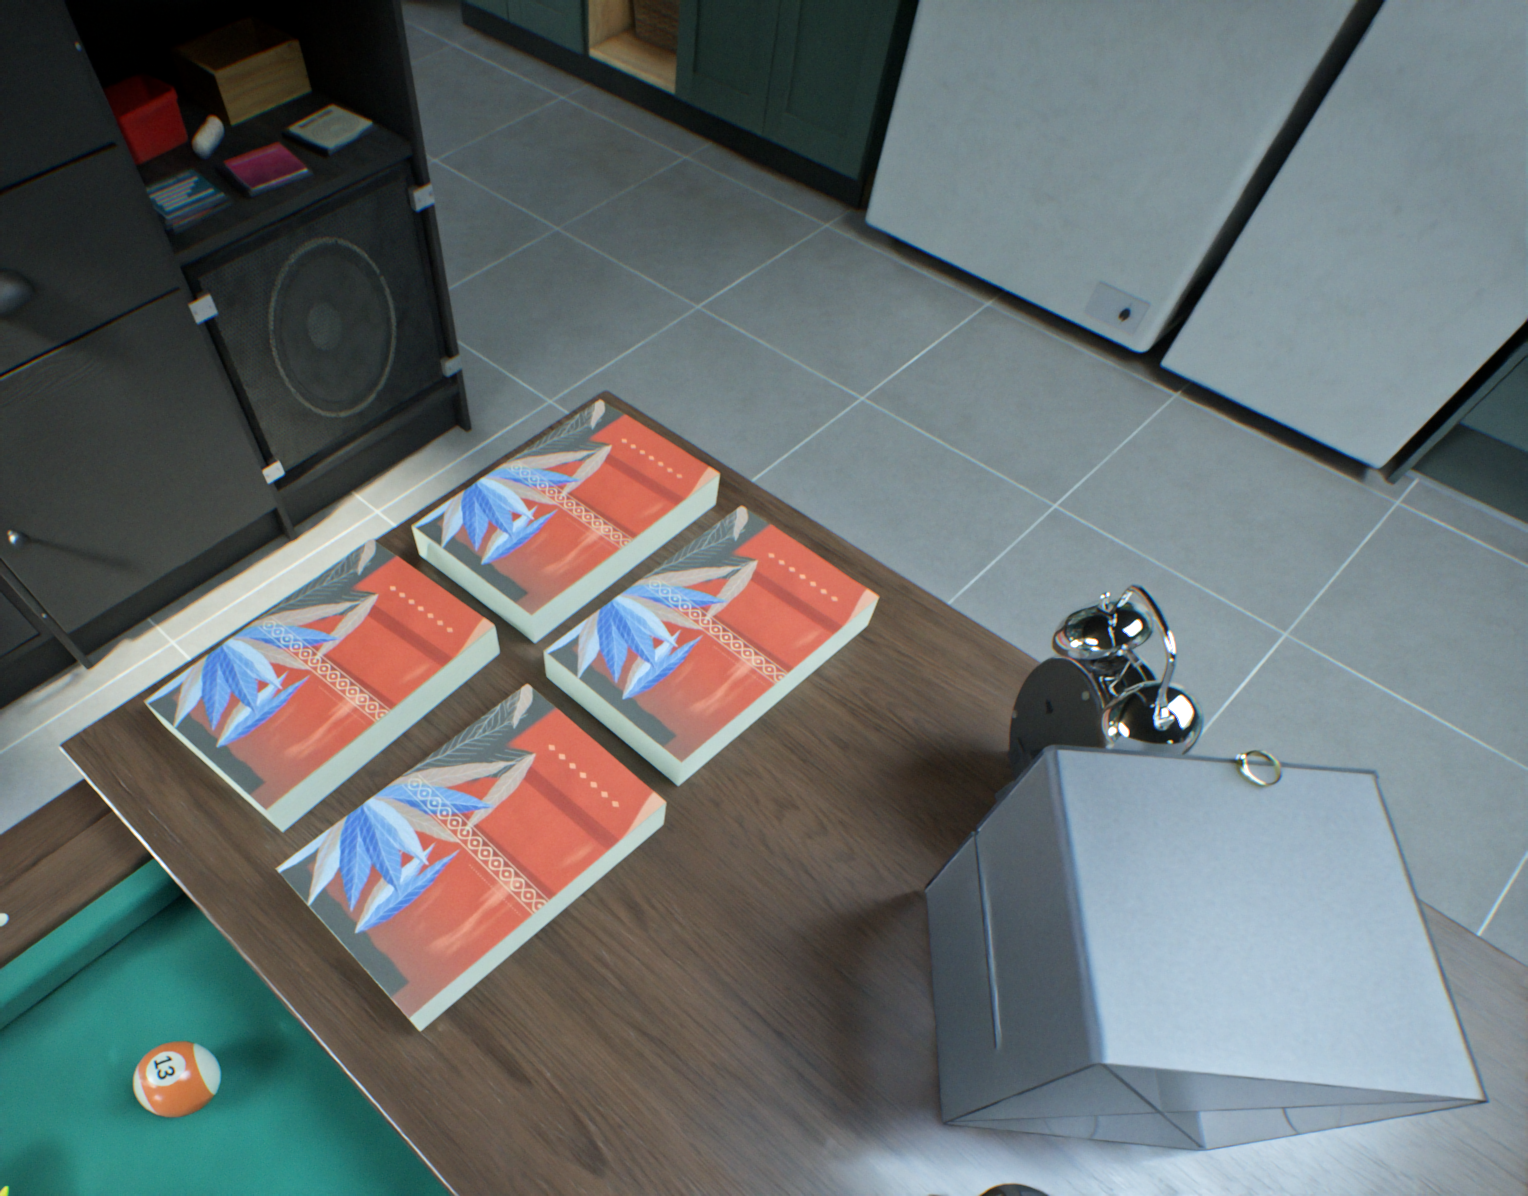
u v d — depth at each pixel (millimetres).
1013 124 1872
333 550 1797
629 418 636
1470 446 1762
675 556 573
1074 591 1725
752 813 517
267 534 1791
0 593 1443
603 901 492
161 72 1532
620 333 2114
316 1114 510
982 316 2130
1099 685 412
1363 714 1584
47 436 1322
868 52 2024
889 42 1982
